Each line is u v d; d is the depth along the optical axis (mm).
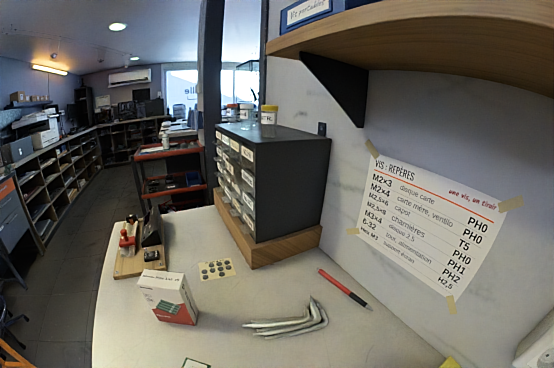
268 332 241
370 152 287
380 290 296
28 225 948
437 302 197
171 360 188
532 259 84
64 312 747
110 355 163
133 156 1292
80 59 1946
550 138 63
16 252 960
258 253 361
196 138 1930
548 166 70
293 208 373
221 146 496
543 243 73
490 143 131
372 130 279
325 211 412
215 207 588
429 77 179
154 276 223
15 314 469
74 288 961
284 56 234
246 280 347
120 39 1786
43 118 1281
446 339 171
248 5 1499
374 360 193
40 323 563
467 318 149
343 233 371
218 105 1466
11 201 751
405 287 250
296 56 230
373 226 302
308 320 264
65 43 1216
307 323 250
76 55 1721
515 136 102
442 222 195
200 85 1448
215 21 1181
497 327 104
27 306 599
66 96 2390
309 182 368
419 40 101
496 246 129
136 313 245
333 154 366
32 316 563
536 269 76
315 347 226
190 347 213
